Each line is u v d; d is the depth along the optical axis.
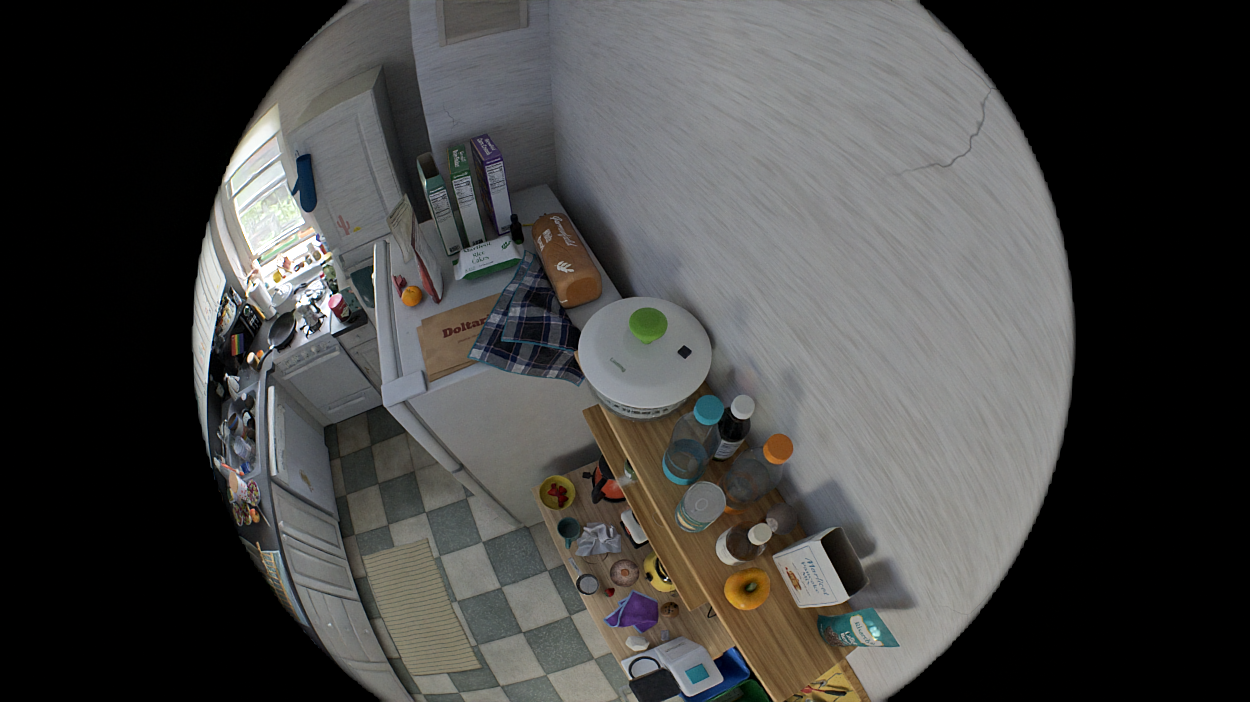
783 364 0.641
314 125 1.088
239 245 1.666
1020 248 0.218
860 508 0.547
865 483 0.524
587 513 1.456
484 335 0.997
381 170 1.459
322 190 1.343
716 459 0.801
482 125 1.166
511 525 2.046
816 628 0.594
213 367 1.443
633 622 1.199
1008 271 0.241
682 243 0.809
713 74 0.515
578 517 1.445
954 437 0.352
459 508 2.247
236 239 1.612
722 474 0.800
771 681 0.529
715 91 0.530
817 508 0.664
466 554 2.077
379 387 2.439
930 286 0.342
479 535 2.159
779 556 0.661
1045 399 0.212
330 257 1.972
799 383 0.616
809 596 0.577
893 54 0.254
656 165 0.782
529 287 1.102
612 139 0.918
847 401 0.522
